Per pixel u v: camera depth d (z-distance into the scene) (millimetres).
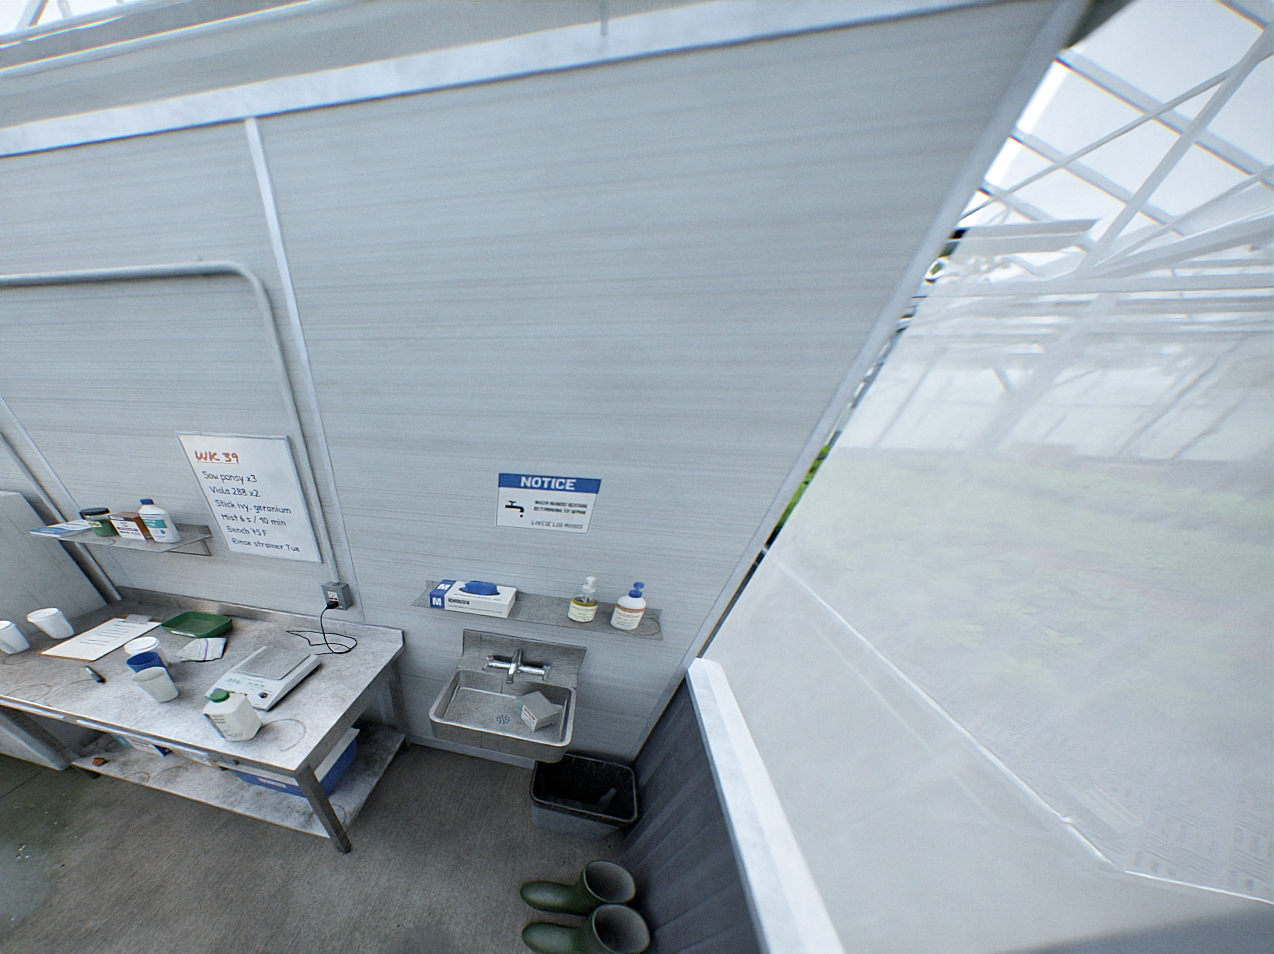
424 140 653
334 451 1063
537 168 642
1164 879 294
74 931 1277
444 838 1573
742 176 595
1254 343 311
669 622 1149
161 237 839
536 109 603
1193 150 374
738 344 719
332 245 775
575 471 938
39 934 1268
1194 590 312
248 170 733
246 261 829
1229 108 356
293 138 691
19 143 791
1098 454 392
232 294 876
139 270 871
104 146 764
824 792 640
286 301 856
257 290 839
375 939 1274
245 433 1096
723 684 1092
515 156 639
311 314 863
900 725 535
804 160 572
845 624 682
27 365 1131
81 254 901
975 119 517
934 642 515
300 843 1544
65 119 749
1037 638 406
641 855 1330
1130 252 404
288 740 1057
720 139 578
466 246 726
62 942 1250
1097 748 344
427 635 1453
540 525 1051
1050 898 352
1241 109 349
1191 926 248
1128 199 417
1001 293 536
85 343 1042
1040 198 513
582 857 1518
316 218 754
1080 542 389
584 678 1391
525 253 712
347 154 687
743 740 922
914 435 629
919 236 590
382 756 1727
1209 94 372
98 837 1549
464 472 1009
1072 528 398
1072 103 501
